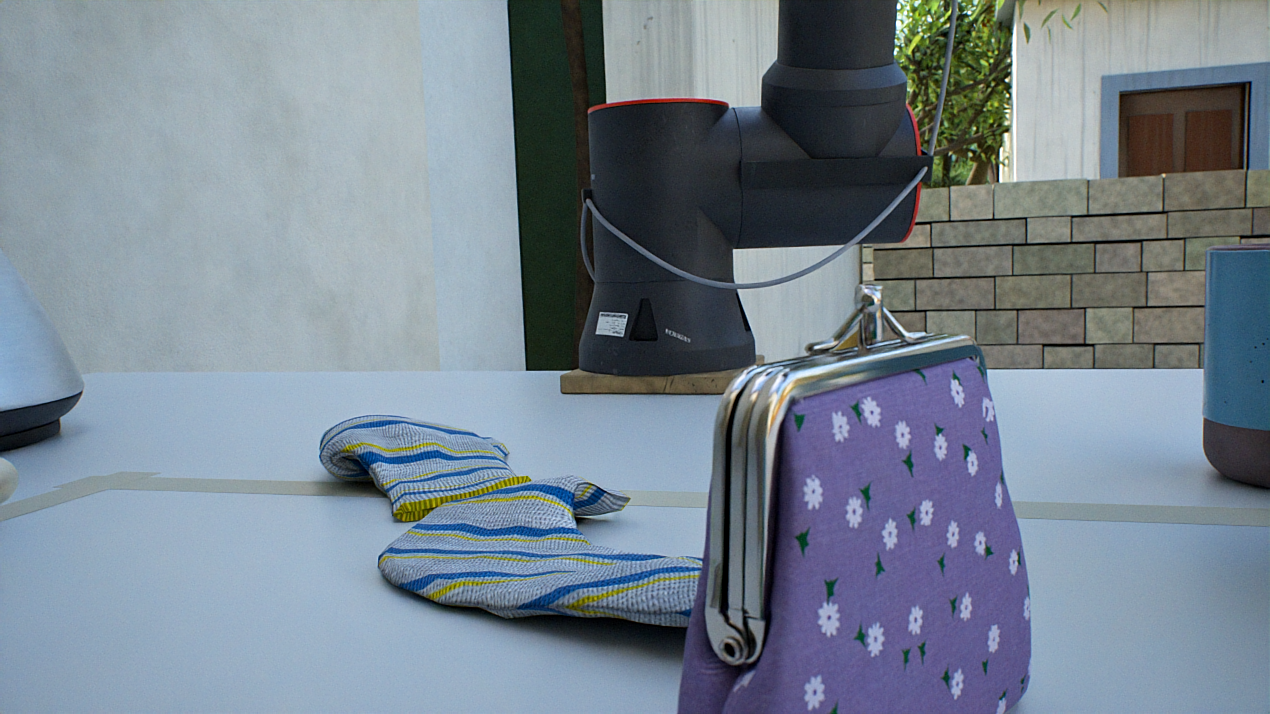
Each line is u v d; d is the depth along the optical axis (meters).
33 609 0.360
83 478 0.578
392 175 2.079
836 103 0.790
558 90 3.119
